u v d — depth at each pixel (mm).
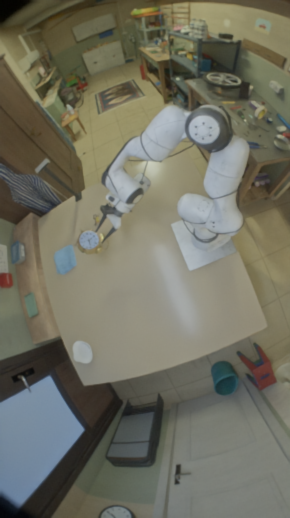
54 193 997
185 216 618
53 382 851
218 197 508
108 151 1975
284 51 509
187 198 593
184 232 970
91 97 2257
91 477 403
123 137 2013
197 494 345
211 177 473
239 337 901
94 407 1073
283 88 819
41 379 748
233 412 1114
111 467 590
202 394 1554
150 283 940
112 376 851
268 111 1040
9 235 929
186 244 960
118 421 1217
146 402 1524
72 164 1540
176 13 699
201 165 1933
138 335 896
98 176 1911
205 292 936
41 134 908
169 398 1541
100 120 2097
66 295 919
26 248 958
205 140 335
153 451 770
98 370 854
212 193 507
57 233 977
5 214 842
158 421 1156
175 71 2127
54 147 1155
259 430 791
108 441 887
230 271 954
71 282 932
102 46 1647
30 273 931
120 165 529
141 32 1756
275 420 810
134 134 2020
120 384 1553
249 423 907
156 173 1039
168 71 2056
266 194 1749
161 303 925
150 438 886
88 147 1998
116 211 697
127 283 938
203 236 754
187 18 704
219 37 686
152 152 428
